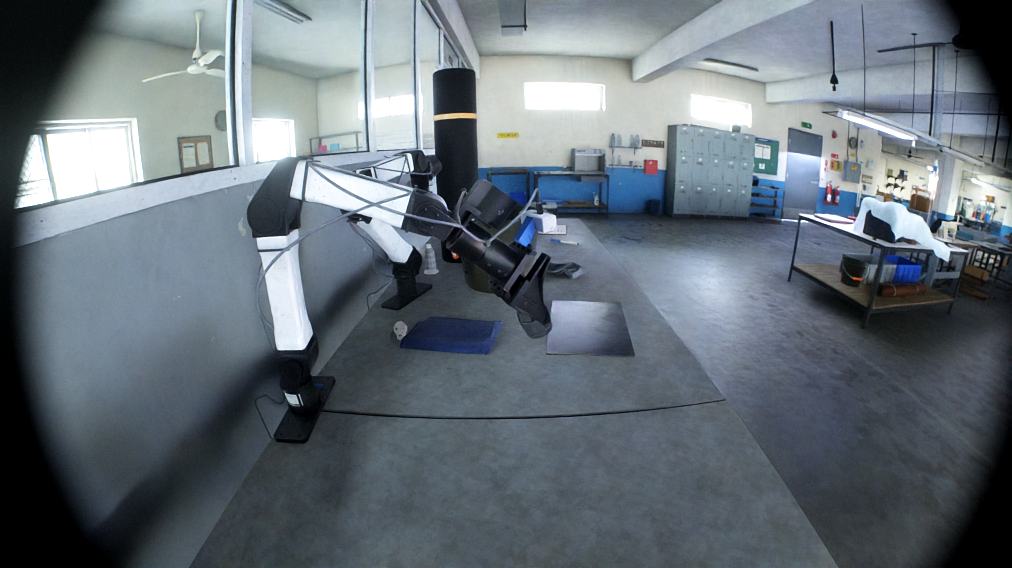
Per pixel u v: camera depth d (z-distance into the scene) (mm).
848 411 1490
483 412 635
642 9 3460
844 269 2720
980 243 2596
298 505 407
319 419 591
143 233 446
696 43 3579
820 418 1496
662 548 362
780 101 5716
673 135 6264
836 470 1158
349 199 493
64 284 281
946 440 1061
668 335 877
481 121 6419
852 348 2073
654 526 395
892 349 1965
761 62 4702
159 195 475
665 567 335
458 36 3585
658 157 6700
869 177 6693
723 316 2724
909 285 2446
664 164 6749
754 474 447
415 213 515
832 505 1000
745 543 342
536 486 477
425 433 579
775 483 421
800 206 7036
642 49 5210
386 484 469
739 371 2005
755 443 507
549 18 4013
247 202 779
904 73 2749
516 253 603
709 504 413
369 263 1676
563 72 6107
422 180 1084
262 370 832
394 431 579
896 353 1906
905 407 1382
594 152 6274
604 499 448
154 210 470
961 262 2709
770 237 5402
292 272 512
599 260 1465
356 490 451
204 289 627
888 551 720
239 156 741
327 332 1239
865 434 1300
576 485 475
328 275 1263
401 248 1046
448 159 1300
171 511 423
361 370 751
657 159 6715
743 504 400
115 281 383
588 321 957
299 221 528
